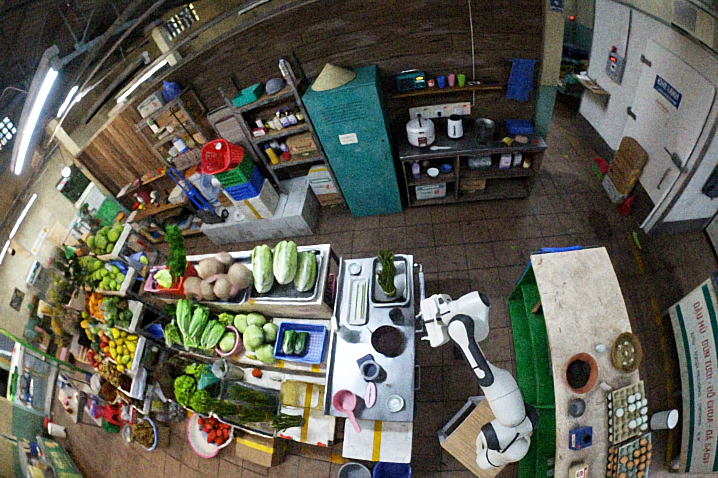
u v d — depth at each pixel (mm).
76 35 2158
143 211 3551
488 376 652
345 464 1535
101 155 2820
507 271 2215
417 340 2120
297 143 2454
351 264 1796
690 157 907
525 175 2295
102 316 2095
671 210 1354
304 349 1709
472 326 740
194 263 2054
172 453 1882
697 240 1356
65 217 4012
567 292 1221
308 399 1656
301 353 1705
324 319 1815
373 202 2843
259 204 2748
